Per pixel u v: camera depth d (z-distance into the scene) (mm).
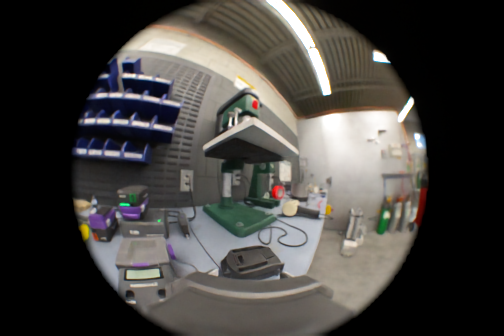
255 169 765
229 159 481
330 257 700
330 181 1461
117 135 175
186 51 341
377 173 797
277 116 1416
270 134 234
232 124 529
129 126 171
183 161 512
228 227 321
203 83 543
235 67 785
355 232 672
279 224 383
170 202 444
